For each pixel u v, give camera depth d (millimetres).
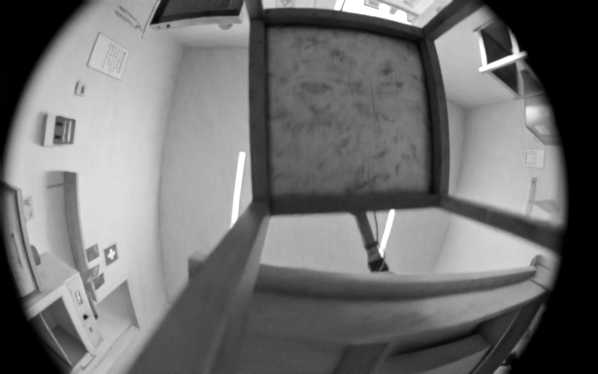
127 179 1730
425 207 347
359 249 2606
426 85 328
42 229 735
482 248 1787
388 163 361
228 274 111
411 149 355
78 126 959
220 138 2344
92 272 915
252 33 287
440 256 2597
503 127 1507
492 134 1715
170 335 60
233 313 85
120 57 1120
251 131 323
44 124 633
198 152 2372
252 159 331
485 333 351
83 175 1118
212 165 2403
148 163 2073
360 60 323
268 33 313
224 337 67
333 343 243
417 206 346
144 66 1489
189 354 52
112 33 904
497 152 1651
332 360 389
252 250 152
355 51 319
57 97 682
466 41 948
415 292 354
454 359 303
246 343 375
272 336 239
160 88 1904
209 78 2195
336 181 368
